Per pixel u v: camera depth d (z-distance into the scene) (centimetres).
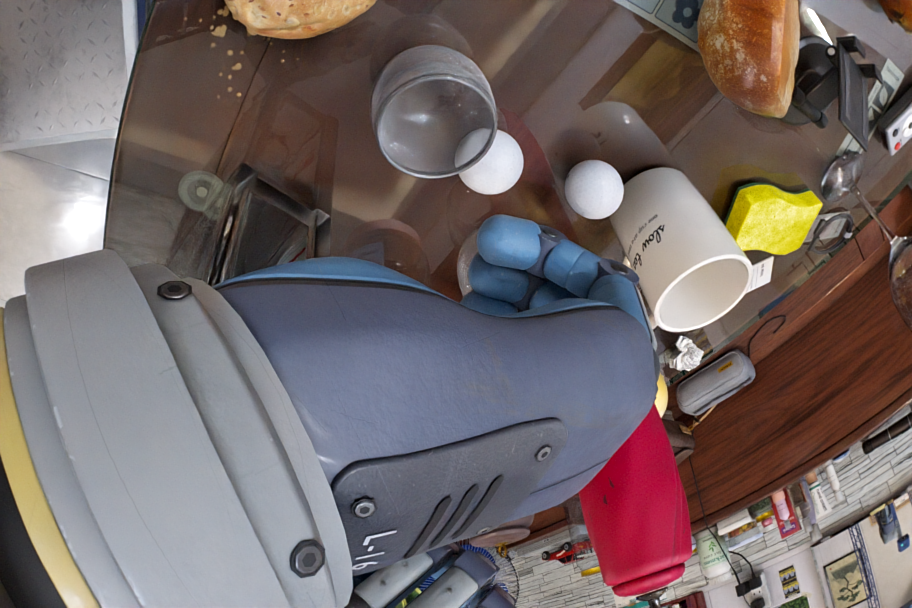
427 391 6.0
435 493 6.0
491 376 6.6
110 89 52.9
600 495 28.7
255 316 5.2
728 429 110.2
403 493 5.7
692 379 102.4
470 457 6.3
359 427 5.5
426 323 6.2
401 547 6.7
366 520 5.6
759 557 105.8
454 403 6.2
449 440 6.1
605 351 8.0
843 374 85.4
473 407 6.4
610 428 8.3
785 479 91.2
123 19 45.3
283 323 5.3
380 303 6.1
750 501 97.5
